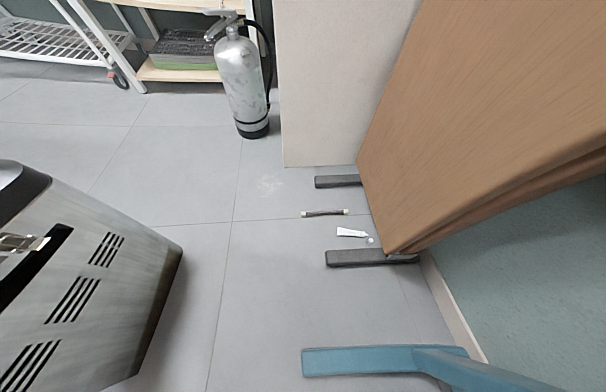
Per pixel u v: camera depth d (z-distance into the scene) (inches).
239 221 30.54
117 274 18.11
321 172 36.18
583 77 8.33
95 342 16.94
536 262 15.81
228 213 31.30
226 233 29.44
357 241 28.94
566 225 14.32
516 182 10.50
